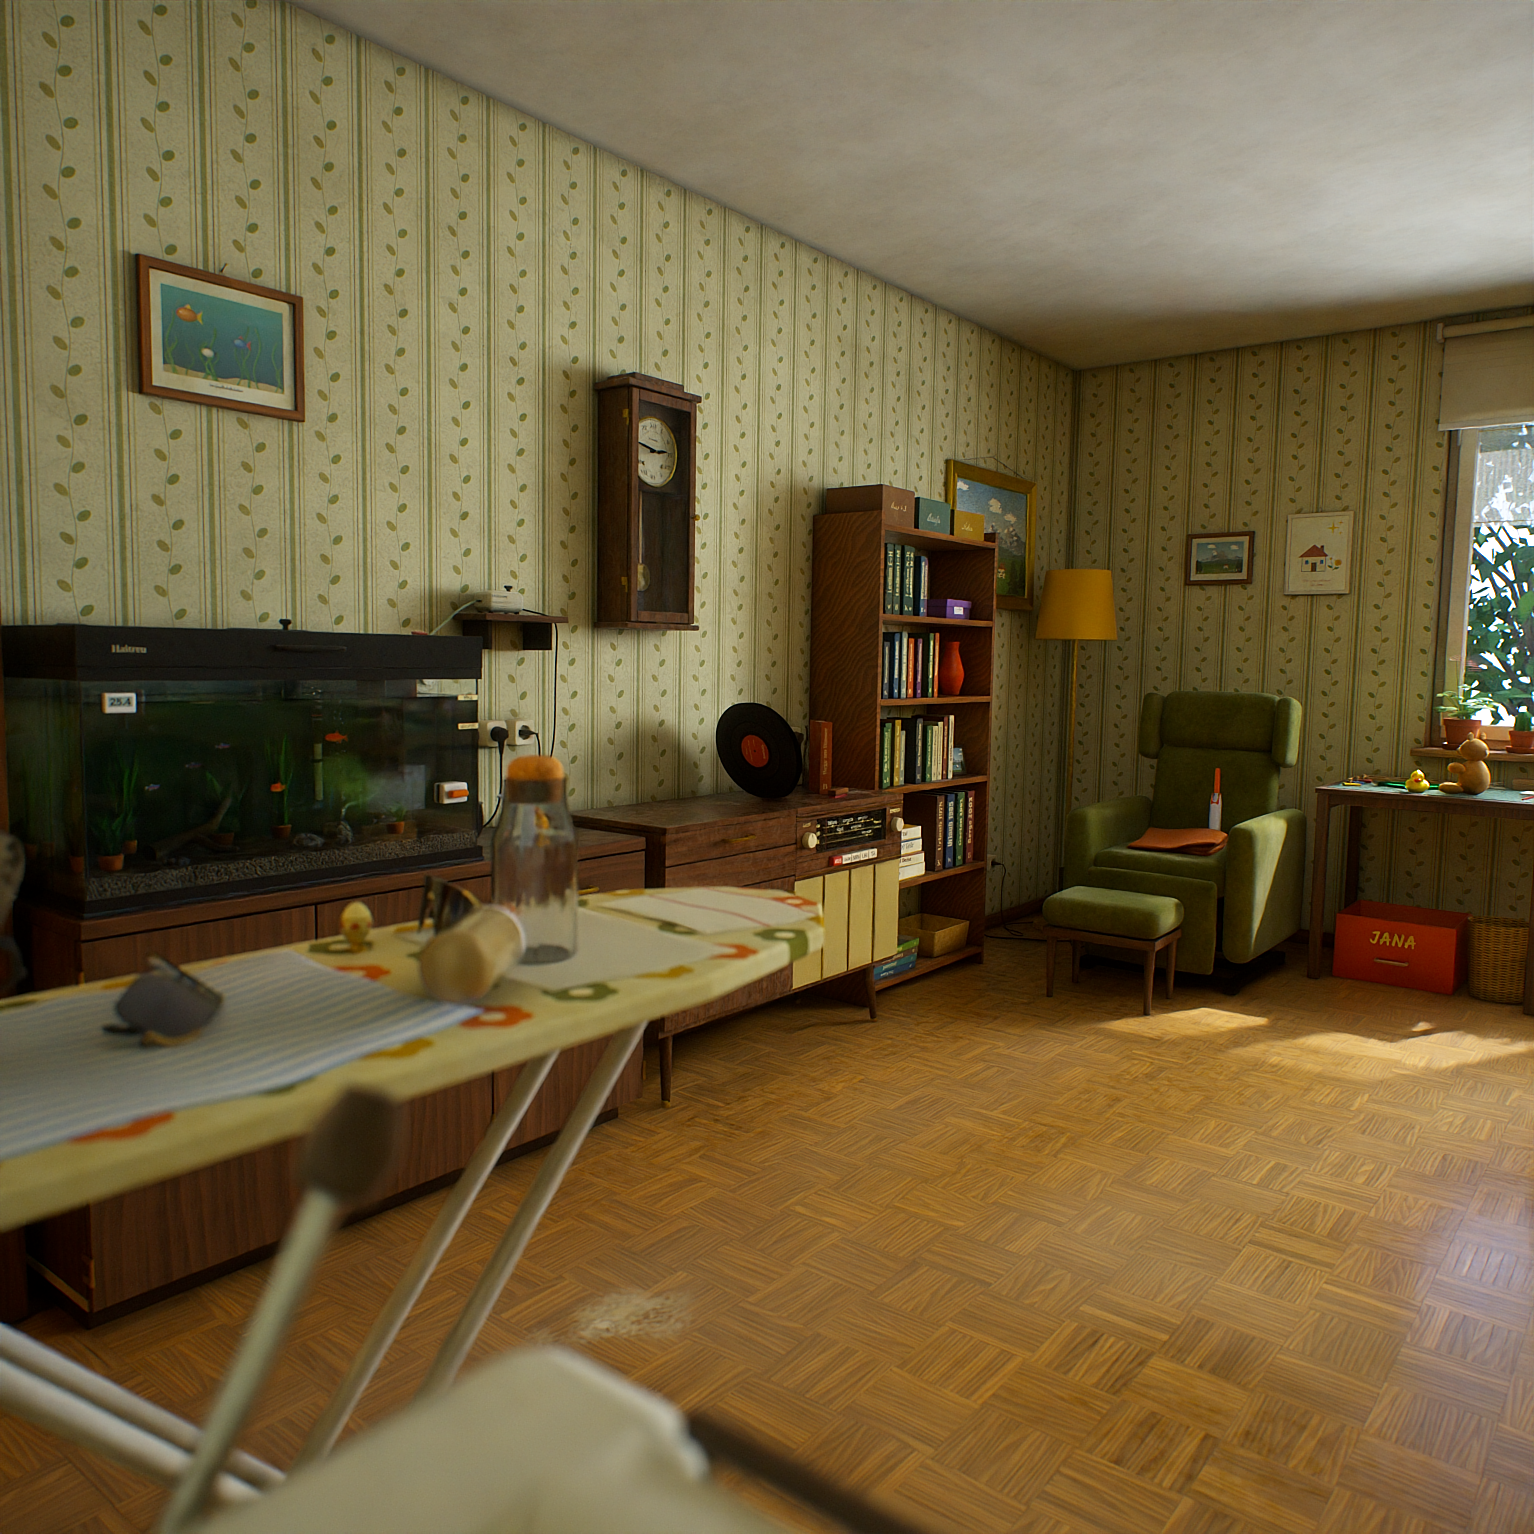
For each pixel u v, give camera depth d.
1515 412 4.469
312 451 2.611
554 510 3.157
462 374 2.902
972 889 4.628
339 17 2.552
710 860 3.107
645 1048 3.567
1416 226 3.652
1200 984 4.387
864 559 3.923
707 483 3.618
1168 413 5.285
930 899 4.747
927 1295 2.209
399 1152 0.384
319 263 2.593
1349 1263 2.355
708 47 2.651
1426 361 4.656
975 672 4.563
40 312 2.178
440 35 2.619
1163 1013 4.015
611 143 3.158
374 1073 0.815
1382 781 4.697
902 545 4.039
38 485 2.195
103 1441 0.788
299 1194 2.268
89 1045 0.859
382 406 2.737
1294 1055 3.606
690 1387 1.919
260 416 2.514
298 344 2.552
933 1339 2.066
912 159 3.227
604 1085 1.174
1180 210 3.556
